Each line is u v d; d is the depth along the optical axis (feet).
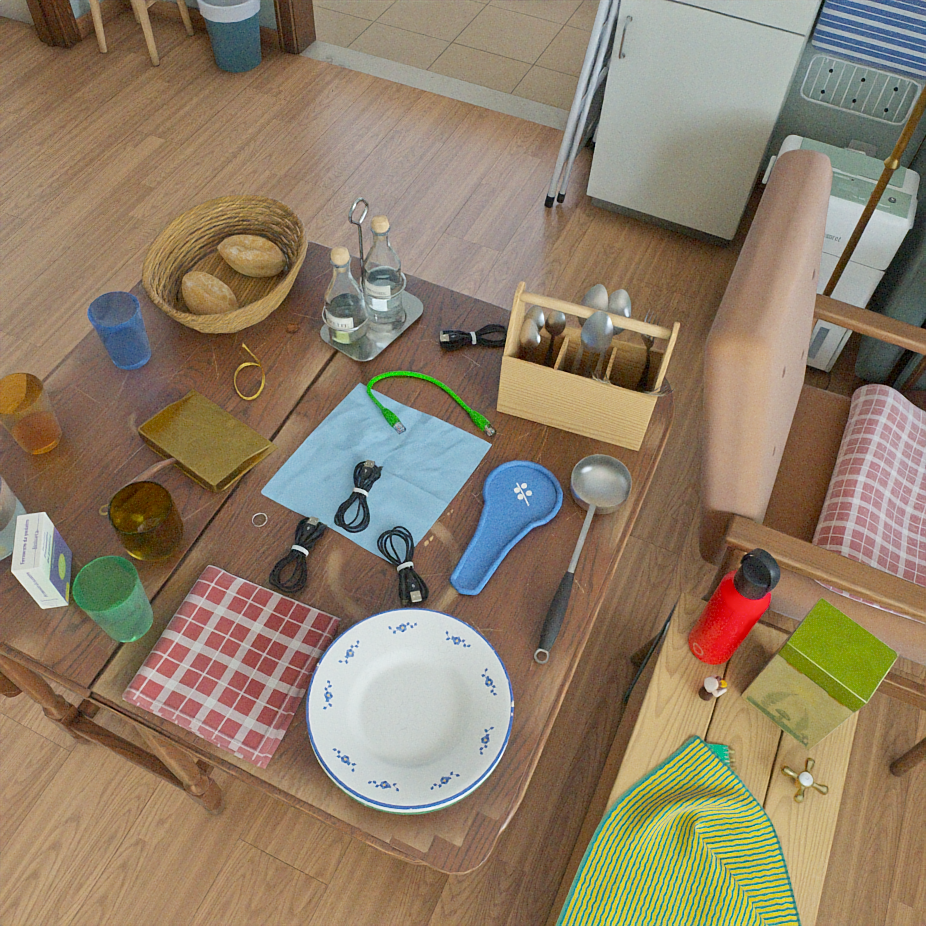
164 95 9.720
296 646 3.345
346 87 9.919
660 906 3.744
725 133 7.441
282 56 10.267
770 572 3.703
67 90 9.732
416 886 5.098
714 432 4.096
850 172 6.411
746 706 4.294
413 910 5.021
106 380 4.096
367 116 9.595
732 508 4.450
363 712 3.129
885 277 7.297
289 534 3.648
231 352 4.225
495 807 3.039
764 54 6.790
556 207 8.785
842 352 7.761
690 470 6.937
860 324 5.281
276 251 4.456
